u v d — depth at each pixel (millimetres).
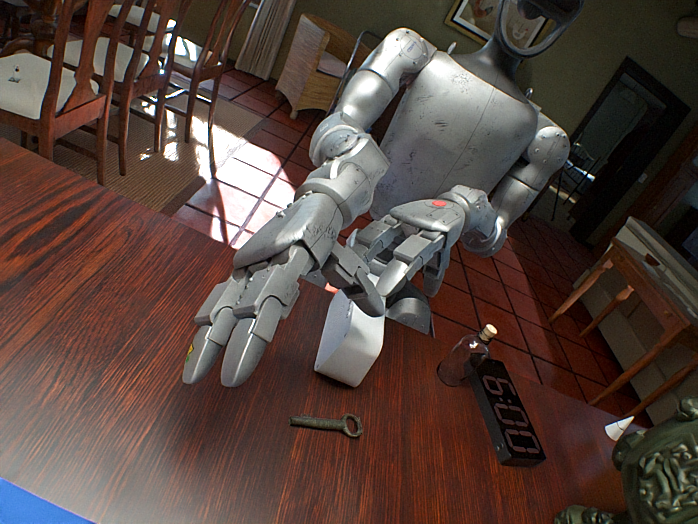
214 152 2453
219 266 504
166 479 285
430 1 3760
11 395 272
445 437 447
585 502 452
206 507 283
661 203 4410
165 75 1895
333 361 416
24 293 344
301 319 497
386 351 520
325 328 492
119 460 279
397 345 540
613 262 2355
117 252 442
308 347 465
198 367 262
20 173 460
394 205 661
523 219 4510
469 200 509
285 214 316
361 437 399
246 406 369
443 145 584
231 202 2106
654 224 4562
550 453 499
